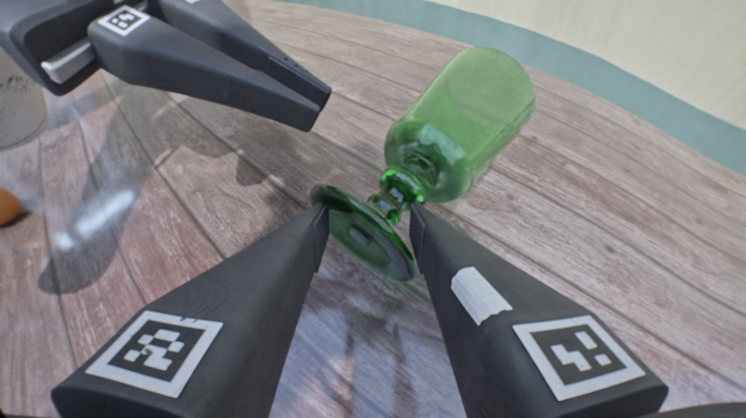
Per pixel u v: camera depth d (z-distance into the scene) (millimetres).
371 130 345
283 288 70
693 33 420
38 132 192
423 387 170
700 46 423
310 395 165
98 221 247
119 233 239
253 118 363
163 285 209
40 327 168
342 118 361
